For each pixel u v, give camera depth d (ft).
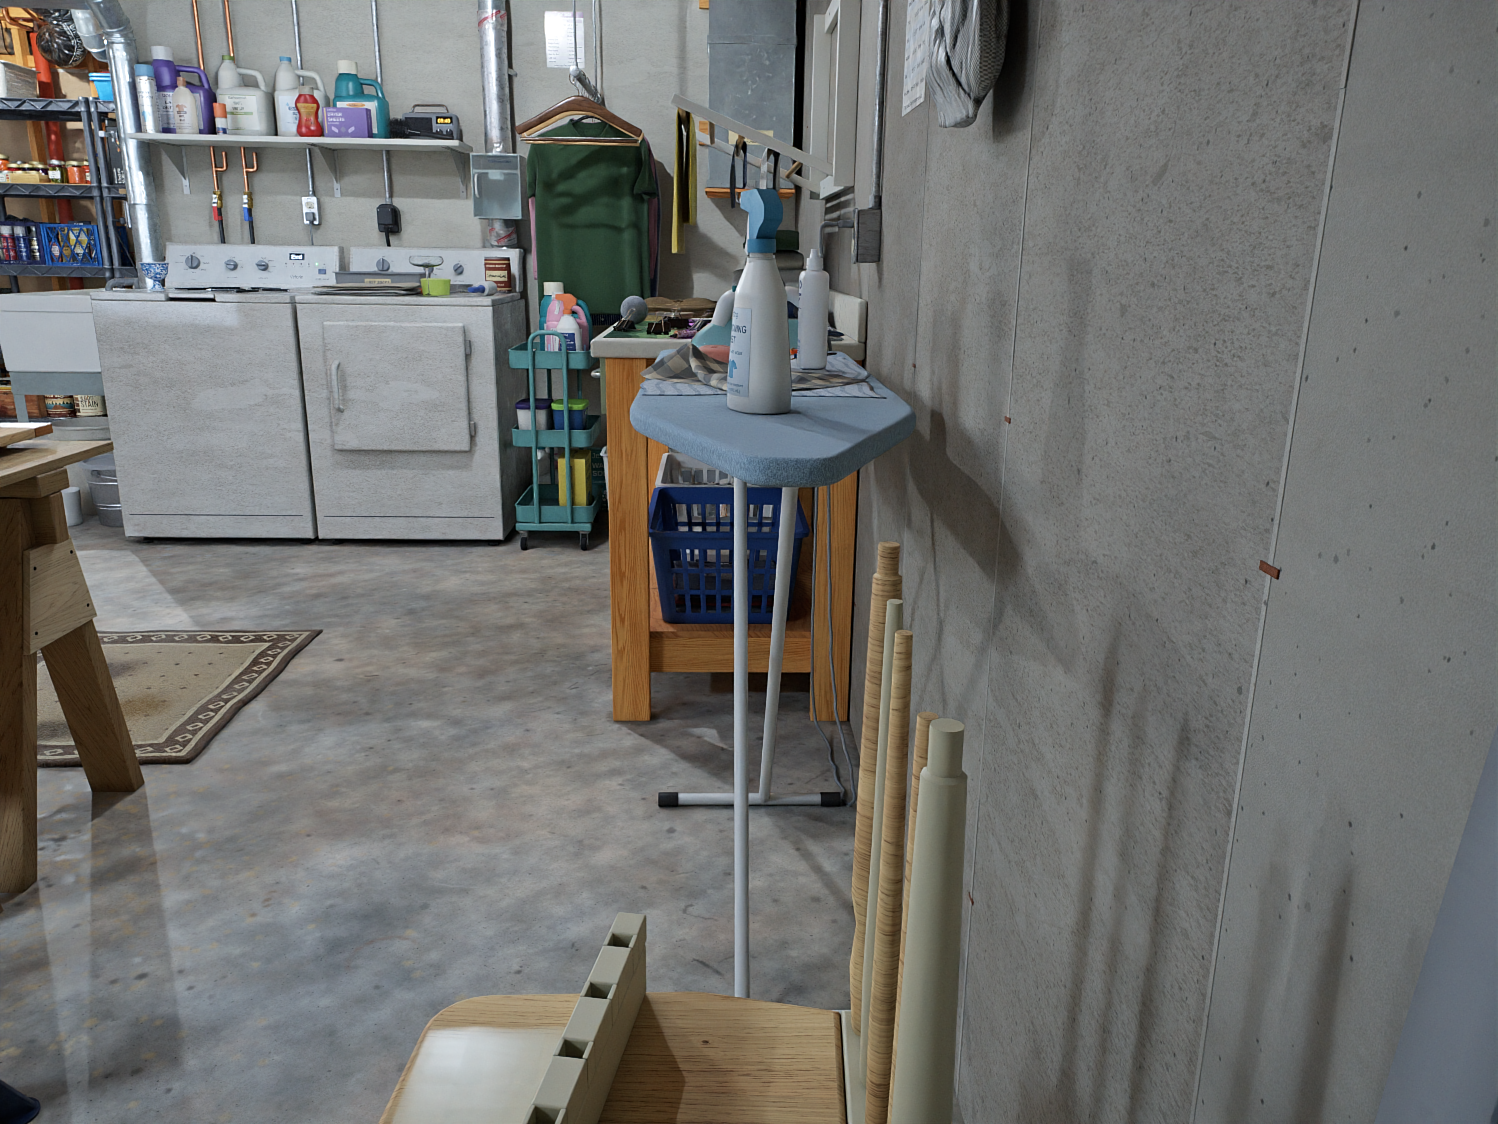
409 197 14.950
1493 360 1.556
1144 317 2.803
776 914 6.214
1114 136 3.026
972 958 4.614
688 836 7.026
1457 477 1.628
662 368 5.581
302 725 8.584
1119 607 2.961
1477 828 0.761
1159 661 2.695
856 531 8.420
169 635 10.423
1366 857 1.848
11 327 15.499
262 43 14.404
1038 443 3.706
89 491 14.979
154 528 13.550
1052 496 3.550
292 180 14.857
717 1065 2.951
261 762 7.965
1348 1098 1.902
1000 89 4.241
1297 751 2.063
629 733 8.509
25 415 15.883
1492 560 1.555
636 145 13.048
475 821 7.179
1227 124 2.362
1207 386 2.443
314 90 14.048
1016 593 3.964
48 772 7.788
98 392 15.811
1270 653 2.162
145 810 7.280
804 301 5.829
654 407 4.547
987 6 3.814
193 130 13.838
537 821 7.187
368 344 12.888
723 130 13.717
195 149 14.726
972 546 4.641
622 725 8.651
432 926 6.069
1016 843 3.952
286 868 6.619
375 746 8.238
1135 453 2.855
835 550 8.398
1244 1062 2.267
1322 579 1.981
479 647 10.301
